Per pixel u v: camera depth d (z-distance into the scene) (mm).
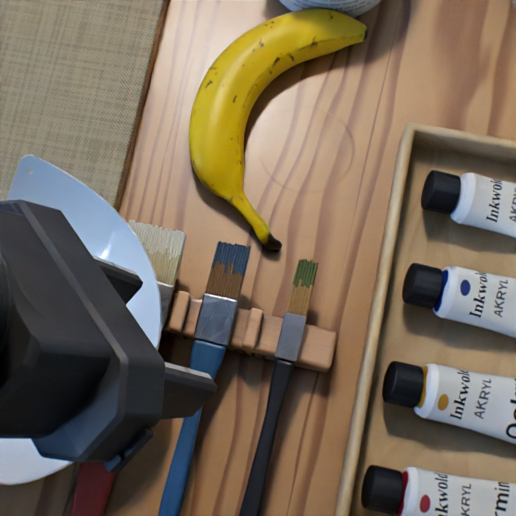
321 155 649
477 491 559
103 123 644
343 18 652
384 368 601
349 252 628
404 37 671
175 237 595
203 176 627
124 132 641
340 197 640
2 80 656
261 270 628
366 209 636
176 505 572
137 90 649
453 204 601
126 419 354
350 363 607
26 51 662
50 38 664
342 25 650
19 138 643
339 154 648
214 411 603
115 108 646
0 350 335
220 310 585
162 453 597
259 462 571
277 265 628
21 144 642
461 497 555
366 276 623
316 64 668
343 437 595
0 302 317
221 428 600
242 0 686
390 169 644
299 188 643
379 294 589
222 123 626
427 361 601
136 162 654
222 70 635
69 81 654
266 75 642
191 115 635
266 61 639
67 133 643
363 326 614
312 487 587
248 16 682
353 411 589
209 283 590
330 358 586
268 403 577
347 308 618
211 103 629
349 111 657
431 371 569
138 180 650
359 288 621
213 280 590
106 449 362
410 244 623
